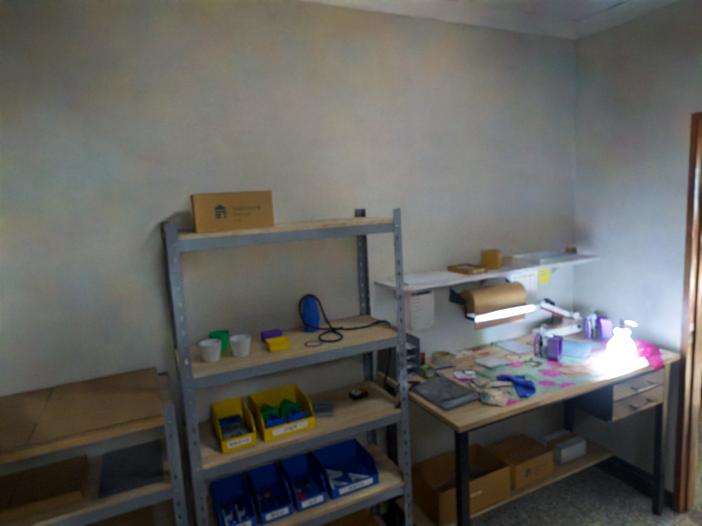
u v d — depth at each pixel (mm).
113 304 1728
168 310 1816
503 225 2537
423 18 2185
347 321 2092
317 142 2016
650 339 2431
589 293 2737
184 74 1755
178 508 1555
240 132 1868
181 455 1895
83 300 1683
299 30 1931
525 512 2464
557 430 2909
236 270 1917
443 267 2386
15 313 1596
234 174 1874
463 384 2039
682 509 2391
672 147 2231
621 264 2534
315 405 1987
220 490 1900
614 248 2561
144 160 1724
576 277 2807
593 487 2637
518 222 2584
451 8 2202
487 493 2203
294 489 1828
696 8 2077
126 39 1659
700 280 2231
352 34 2036
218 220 1588
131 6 1655
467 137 2369
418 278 2142
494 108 2427
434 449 2483
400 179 2219
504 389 1953
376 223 1782
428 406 1848
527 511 2471
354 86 2066
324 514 1812
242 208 1615
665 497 2450
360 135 2103
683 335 2271
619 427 2652
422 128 2245
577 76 2655
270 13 1872
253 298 1961
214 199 1575
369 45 2077
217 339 1701
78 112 1617
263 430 1727
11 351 1602
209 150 1822
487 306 2314
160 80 1721
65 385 1651
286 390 1984
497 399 1861
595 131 2590
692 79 2122
